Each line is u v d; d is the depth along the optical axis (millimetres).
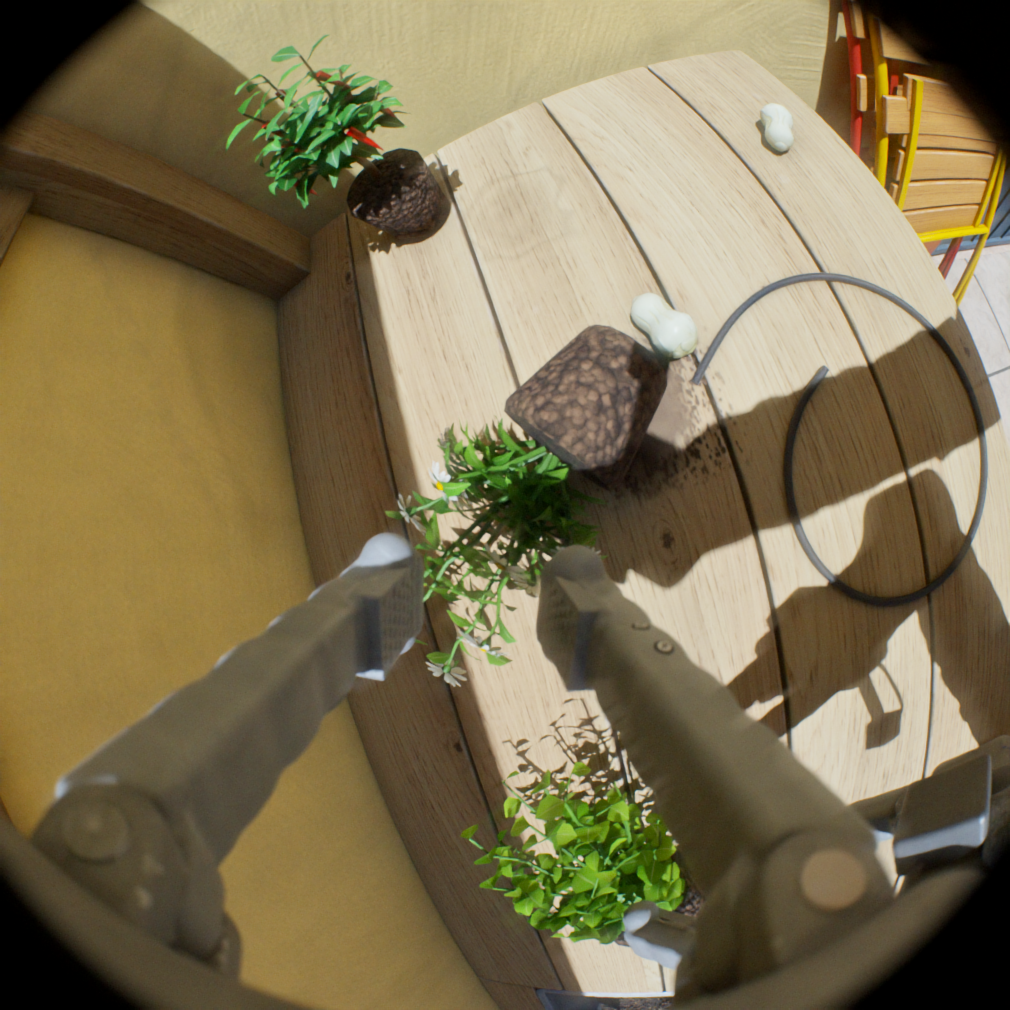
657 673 75
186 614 248
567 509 211
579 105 267
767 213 211
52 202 134
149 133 187
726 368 232
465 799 303
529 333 287
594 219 266
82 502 191
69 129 101
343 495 355
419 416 323
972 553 151
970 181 183
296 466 383
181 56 127
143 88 135
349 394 355
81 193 150
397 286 338
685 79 222
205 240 282
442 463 314
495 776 292
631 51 242
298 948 179
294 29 158
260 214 327
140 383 250
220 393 327
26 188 100
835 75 195
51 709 129
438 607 314
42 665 134
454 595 262
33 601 142
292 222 401
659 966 216
